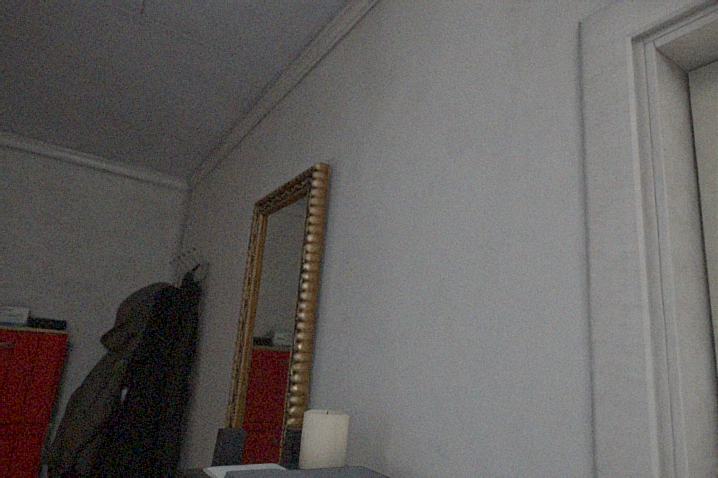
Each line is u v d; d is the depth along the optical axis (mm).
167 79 1542
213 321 1650
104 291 2206
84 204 2220
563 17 598
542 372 522
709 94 493
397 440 703
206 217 2066
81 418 1824
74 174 2218
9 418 1806
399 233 806
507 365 563
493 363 581
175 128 1893
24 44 1420
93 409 1831
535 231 568
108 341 1908
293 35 1272
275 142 1469
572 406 485
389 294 795
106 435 1754
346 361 867
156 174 2396
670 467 401
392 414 725
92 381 1884
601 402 447
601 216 485
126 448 1575
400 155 853
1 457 1775
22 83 1648
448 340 655
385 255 829
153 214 2379
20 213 2080
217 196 1972
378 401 762
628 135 480
